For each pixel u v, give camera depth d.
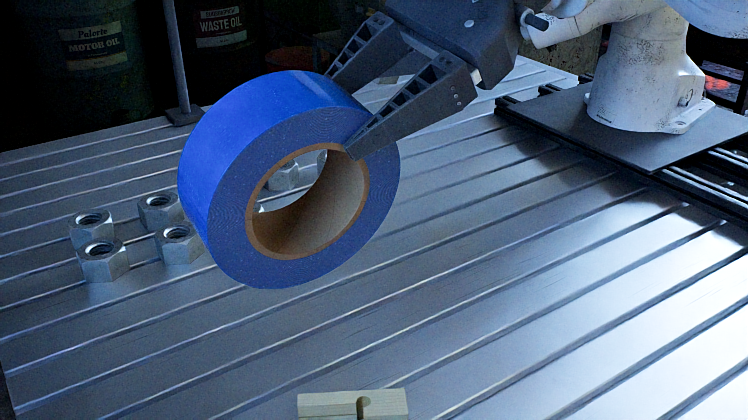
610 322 0.720
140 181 1.006
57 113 3.380
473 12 0.398
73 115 3.366
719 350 0.679
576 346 0.699
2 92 3.651
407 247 0.846
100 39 3.232
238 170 0.364
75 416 0.612
